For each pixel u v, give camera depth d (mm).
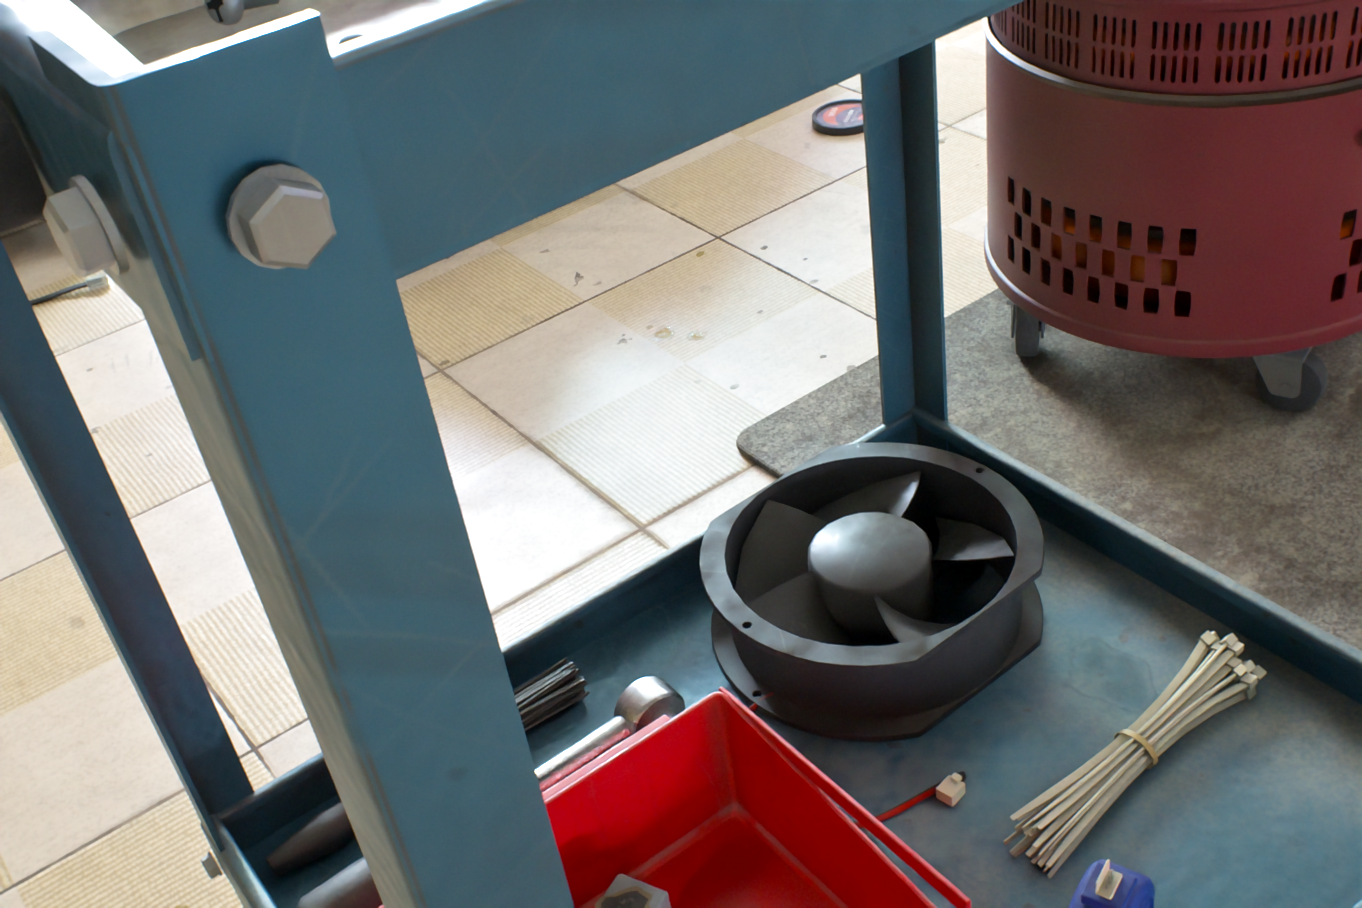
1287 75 918
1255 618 723
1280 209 968
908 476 802
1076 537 808
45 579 1120
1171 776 672
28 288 1514
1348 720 685
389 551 213
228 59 170
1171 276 1033
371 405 201
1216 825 648
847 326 1262
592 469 1144
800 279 1334
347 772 242
